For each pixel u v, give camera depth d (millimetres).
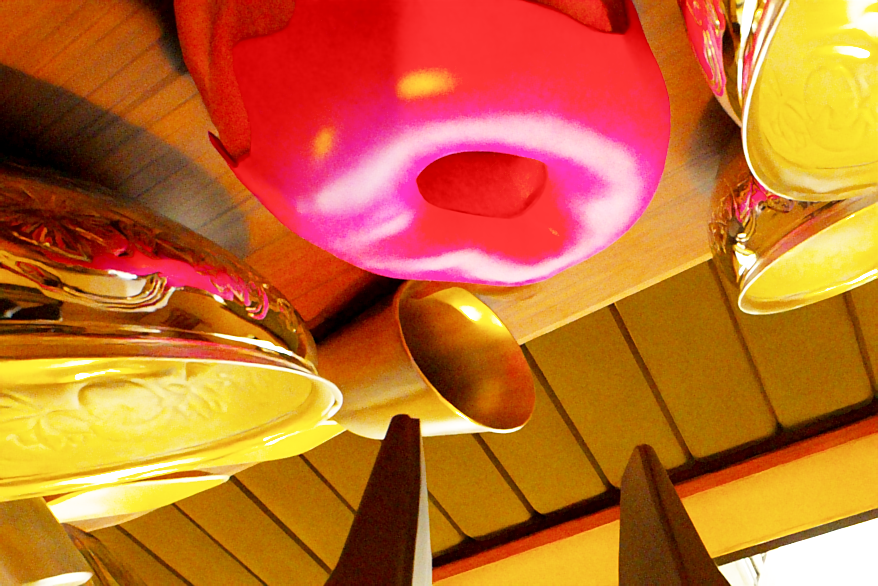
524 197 138
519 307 264
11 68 88
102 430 156
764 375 661
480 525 807
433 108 86
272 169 91
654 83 110
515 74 87
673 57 137
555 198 134
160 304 99
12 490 139
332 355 206
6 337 84
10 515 178
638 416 692
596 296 287
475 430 229
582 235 148
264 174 93
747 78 85
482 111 89
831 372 653
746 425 697
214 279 108
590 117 101
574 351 652
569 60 90
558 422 708
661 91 114
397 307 187
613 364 659
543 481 757
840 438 681
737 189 162
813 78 130
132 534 851
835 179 131
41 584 182
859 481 827
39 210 86
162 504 330
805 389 666
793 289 249
